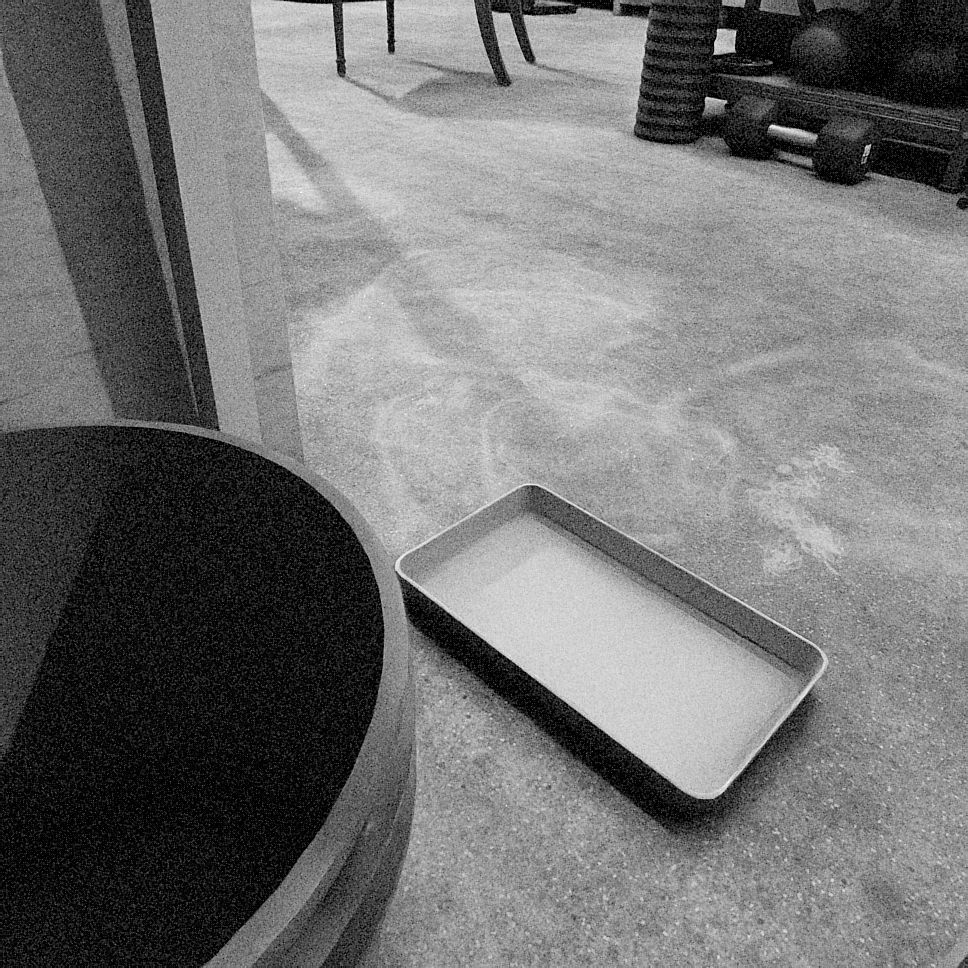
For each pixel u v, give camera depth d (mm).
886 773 456
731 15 4175
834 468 711
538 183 1428
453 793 441
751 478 695
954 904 393
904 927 384
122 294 501
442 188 1387
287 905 161
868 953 374
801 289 1054
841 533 636
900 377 858
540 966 368
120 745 397
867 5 1822
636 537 626
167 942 363
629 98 2135
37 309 467
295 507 292
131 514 329
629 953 373
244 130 510
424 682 504
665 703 490
